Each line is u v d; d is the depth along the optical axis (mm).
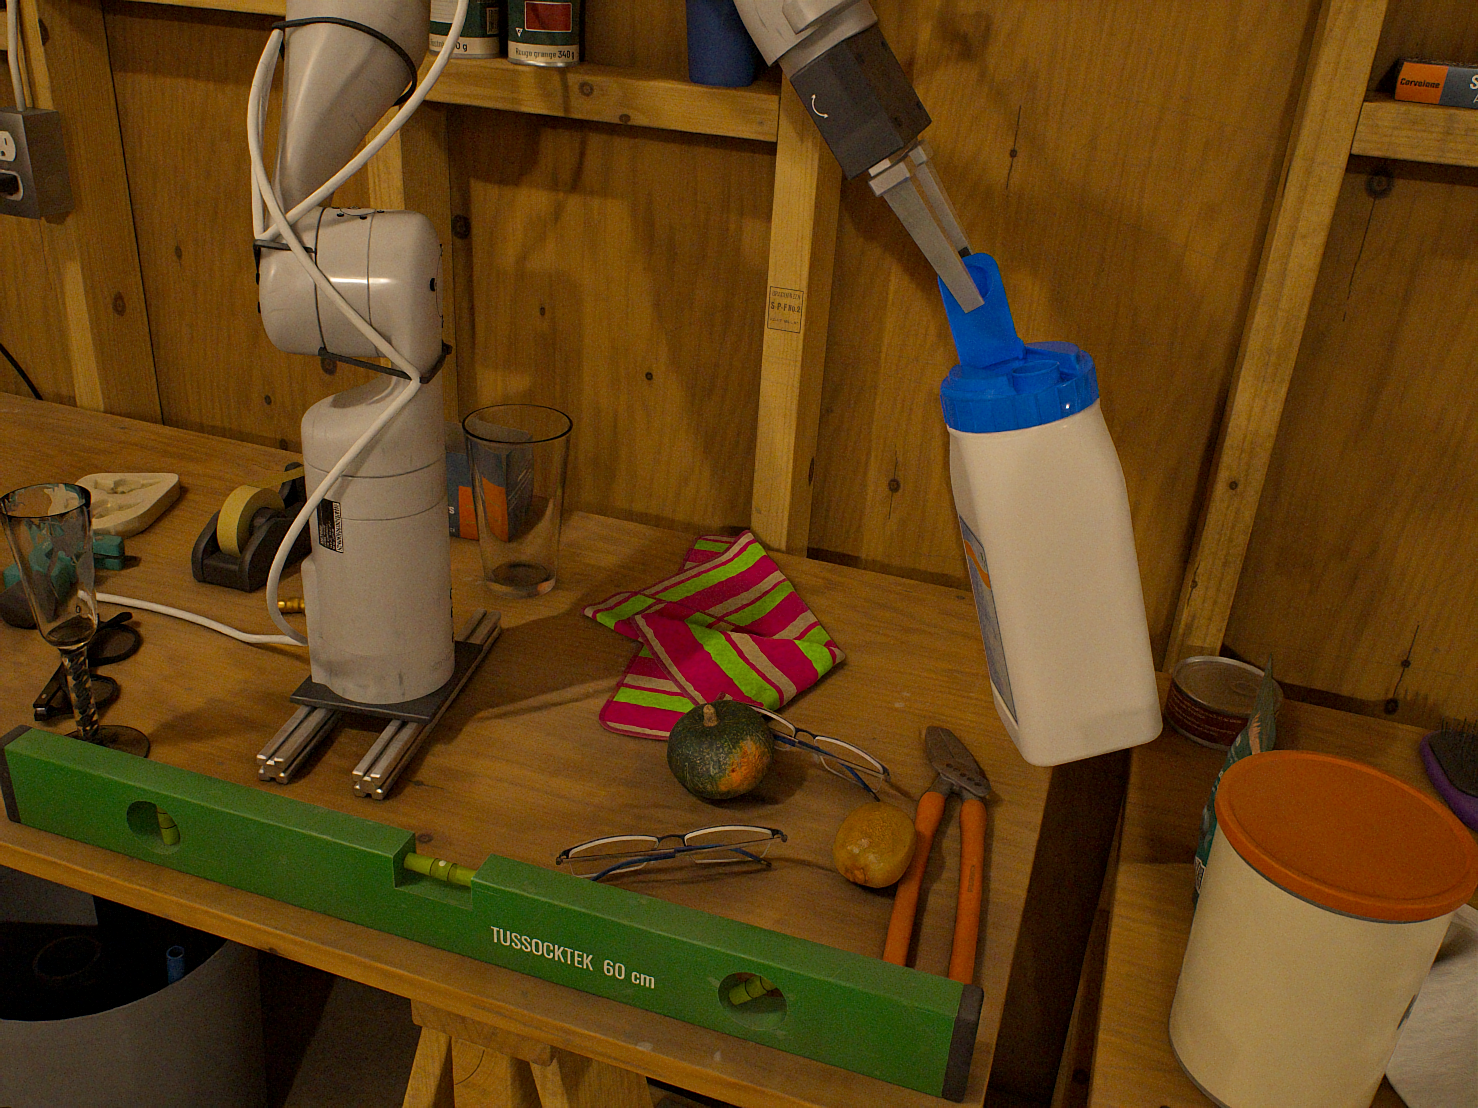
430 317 795
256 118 768
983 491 769
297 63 806
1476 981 764
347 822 731
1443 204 1027
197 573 1079
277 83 1321
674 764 854
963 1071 643
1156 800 961
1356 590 1173
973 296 792
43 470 1266
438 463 852
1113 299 1139
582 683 982
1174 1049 746
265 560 1081
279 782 849
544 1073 744
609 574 1144
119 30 1357
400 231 776
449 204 1309
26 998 1407
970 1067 675
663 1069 672
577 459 1387
